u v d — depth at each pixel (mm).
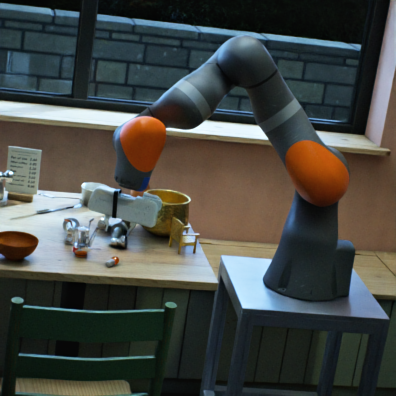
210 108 3001
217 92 3015
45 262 2780
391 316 3789
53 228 3044
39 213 3148
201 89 2978
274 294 3153
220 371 3739
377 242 4177
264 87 3013
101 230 3085
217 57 3075
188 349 3690
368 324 3090
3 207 3162
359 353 3814
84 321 2255
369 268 3972
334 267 3184
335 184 3031
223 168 3968
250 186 4010
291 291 3145
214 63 3064
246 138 3894
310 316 3056
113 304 3588
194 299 3634
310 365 3794
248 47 2983
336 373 3823
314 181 3026
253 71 2988
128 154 2933
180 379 3742
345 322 3078
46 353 3602
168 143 3901
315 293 3143
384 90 4049
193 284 2801
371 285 3798
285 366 3778
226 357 3726
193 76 3012
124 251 2943
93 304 3575
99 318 2260
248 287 3178
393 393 3919
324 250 3140
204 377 3506
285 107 3053
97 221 3158
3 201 3179
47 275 2722
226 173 3977
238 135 3904
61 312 2242
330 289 3170
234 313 3677
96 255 2882
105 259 2863
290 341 3750
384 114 4029
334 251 3172
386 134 4039
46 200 3283
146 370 2361
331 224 3166
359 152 3989
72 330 2258
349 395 3889
